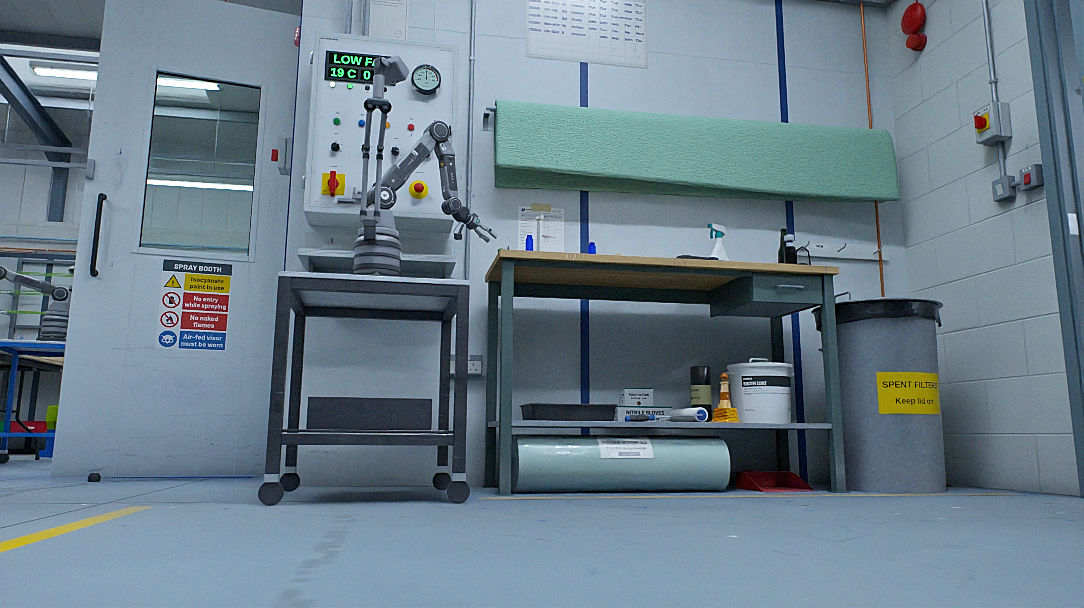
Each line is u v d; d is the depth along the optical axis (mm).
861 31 3919
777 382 3012
